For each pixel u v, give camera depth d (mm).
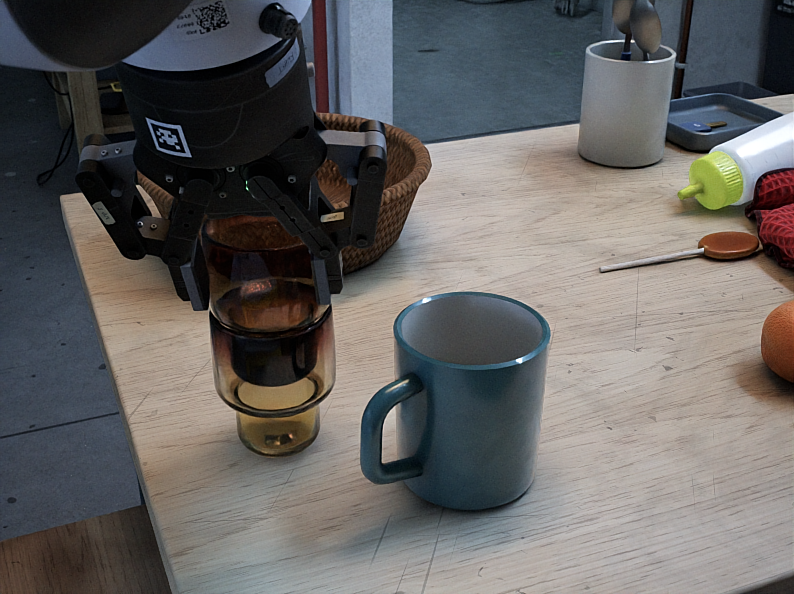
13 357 2109
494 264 807
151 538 948
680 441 596
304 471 572
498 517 536
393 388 500
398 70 4049
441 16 4908
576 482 562
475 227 871
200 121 384
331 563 506
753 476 567
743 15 3435
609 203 918
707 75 3487
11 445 1837
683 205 913
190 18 341
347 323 722
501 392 503
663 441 596
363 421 498
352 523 533
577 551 513
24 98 3739
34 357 2108
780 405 629
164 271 797
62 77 3230
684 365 671
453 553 512
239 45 356
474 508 536
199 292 504
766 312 735
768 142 888
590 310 739
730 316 730
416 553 512
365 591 489
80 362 2090
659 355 683
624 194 937
